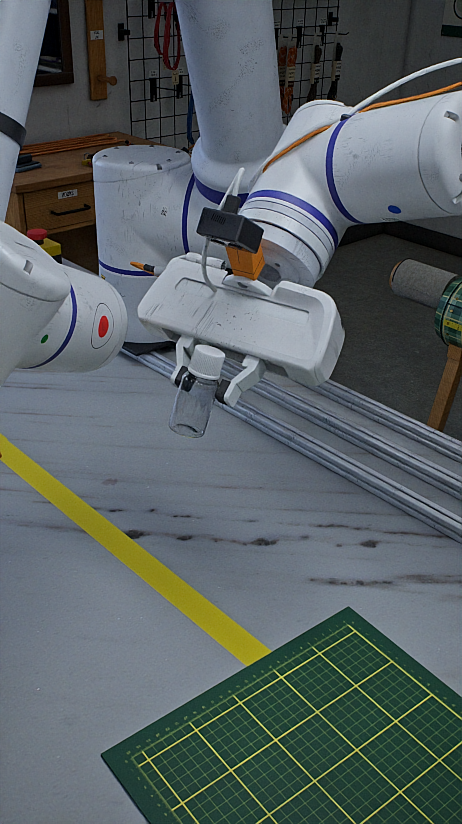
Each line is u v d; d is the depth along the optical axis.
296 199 0.739
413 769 0.687
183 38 1.002
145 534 0.954
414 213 0.700
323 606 0.857
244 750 0.699
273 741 0.708
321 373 0.703
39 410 1.198
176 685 0.763
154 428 1.161
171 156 1.278
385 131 0.679
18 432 1.144
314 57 3.635
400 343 3.462
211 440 1.136
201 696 0.748
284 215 0.734
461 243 4.396
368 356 3.347
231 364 1.299
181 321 0.757
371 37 4.063
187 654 0.796
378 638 0.815
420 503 0.984
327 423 1.165
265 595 0.870
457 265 4.317
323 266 0.761
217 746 0.702
